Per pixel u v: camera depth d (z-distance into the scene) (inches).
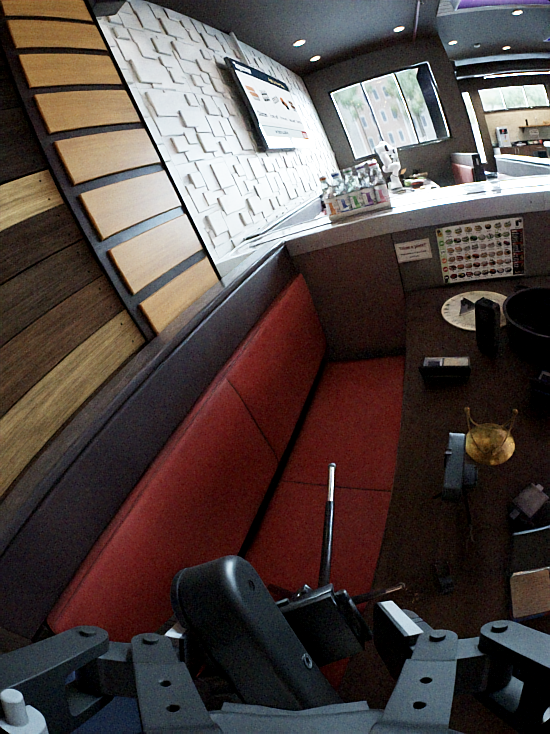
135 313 26.87
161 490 20.37
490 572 11.47
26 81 13.96
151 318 28.03
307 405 48.37
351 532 27.59
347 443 37.85
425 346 30.39
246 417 30.21
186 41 49.55
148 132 27.53
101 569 14.89
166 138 46.99
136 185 26.34
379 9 62.82
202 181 55.06
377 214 39.02
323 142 144.34
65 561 13.78
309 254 45.20
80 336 22.14
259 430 32.23
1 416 15.82
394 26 78.45
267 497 36.11
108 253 24.23
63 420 20.15
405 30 82.64
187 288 32.56
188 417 24.99
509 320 22.18
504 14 50.75
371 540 25.93
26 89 14.29
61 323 20.65
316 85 135.97
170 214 31.12
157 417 22.39
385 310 46.06
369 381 45.97
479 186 35.78
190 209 52.37
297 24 70.64
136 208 26.49
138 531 17.92
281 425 36.04
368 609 13.08
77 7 14.59
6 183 15.61
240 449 28.79
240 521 27.47
